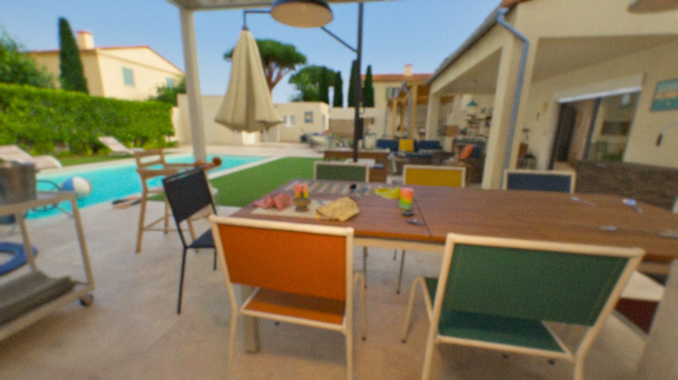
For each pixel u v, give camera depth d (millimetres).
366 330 1565
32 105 8072
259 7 3088
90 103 9711
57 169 6696
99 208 3703
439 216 1286
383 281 2068
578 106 9963
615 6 3260
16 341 1438
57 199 1504
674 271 649
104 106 10223
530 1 3393
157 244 2630
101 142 10087
